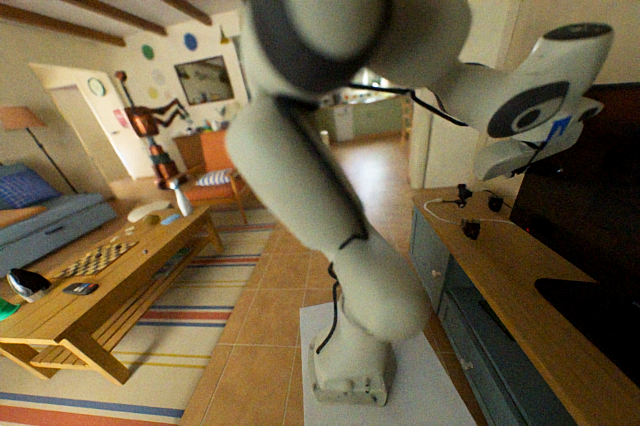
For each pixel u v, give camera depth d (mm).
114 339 965
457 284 803
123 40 3316
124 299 968
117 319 1073
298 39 122
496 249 683
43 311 825
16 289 843
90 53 3295
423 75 246
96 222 2463
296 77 145
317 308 635
